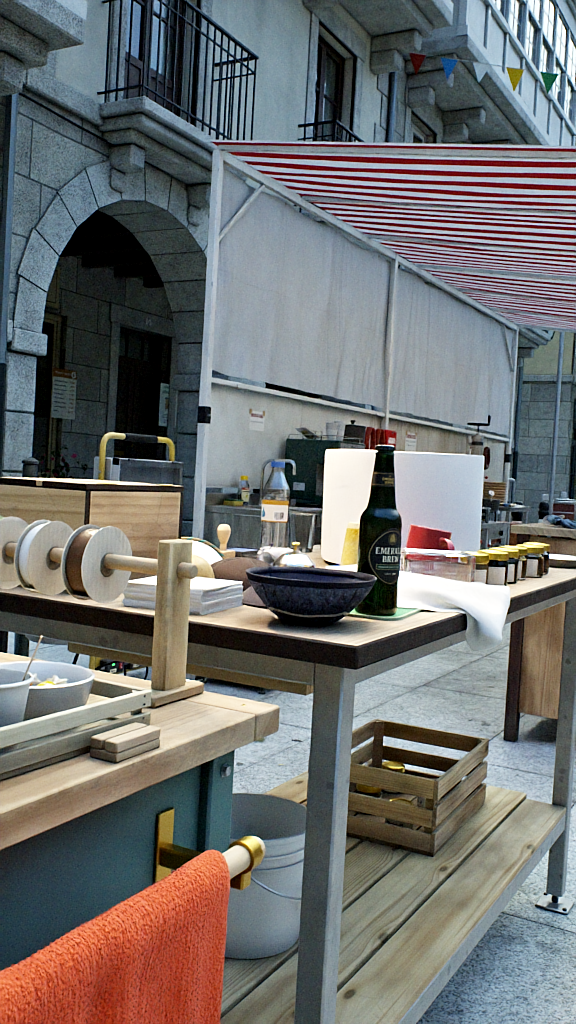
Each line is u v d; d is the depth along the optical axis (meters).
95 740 0.780
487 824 2.205
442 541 1.766
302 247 5.296
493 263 6.161
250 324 4.870
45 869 0.757
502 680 5.099
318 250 5.470
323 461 5.112
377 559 1.291
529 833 2.163
